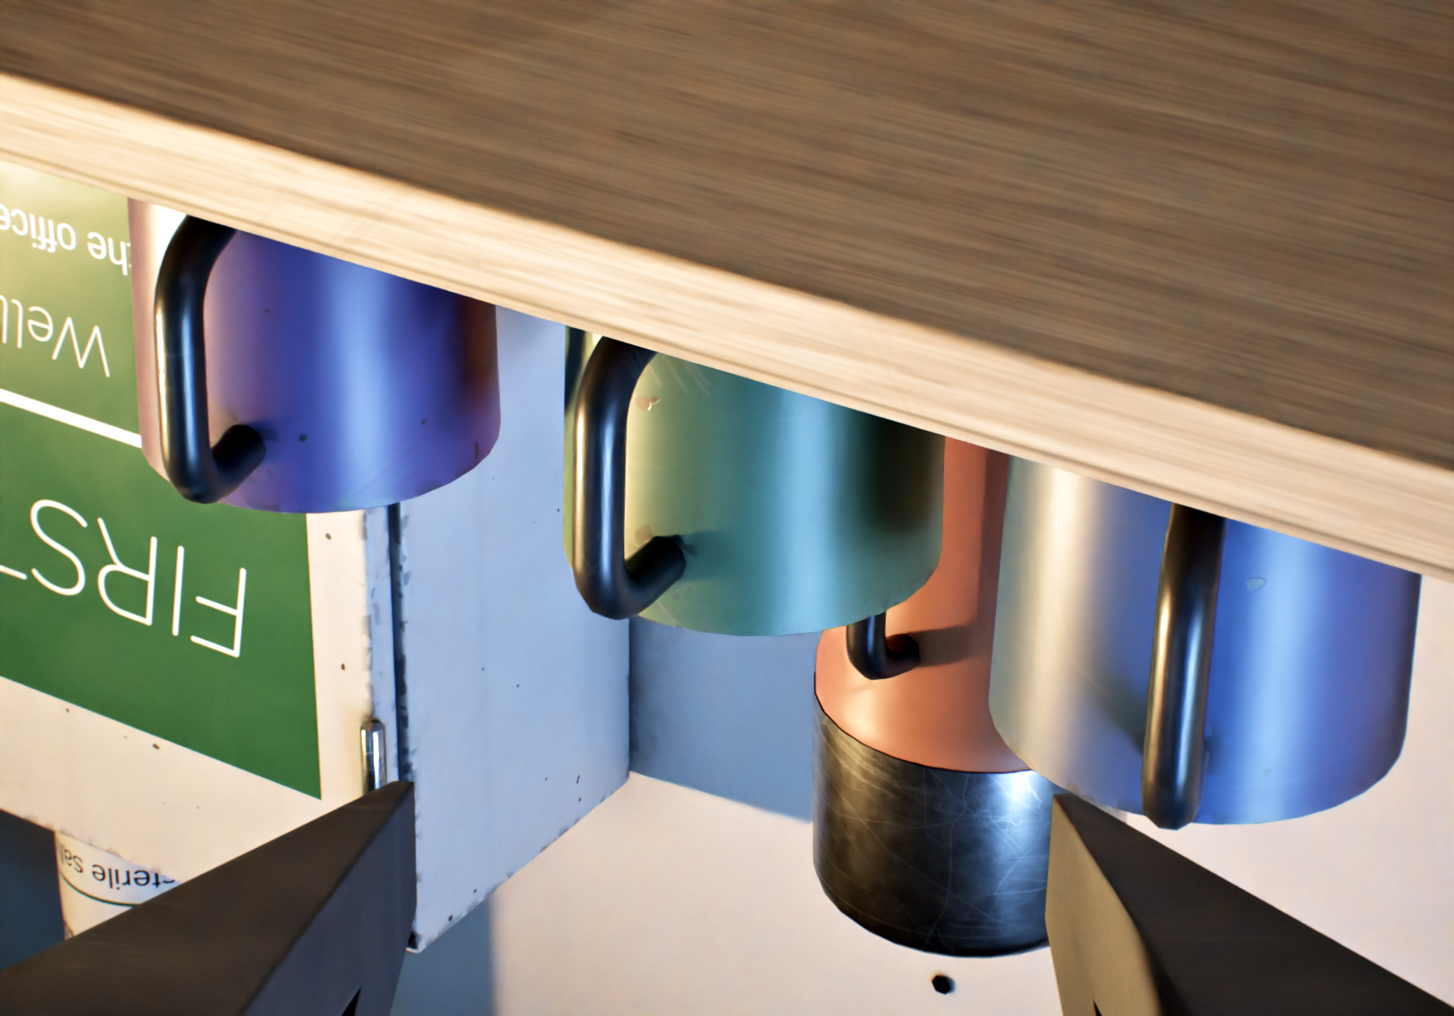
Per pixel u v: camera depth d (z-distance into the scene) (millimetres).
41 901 1426
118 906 1227
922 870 857
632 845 1220
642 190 601
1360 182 608
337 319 715
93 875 1225
